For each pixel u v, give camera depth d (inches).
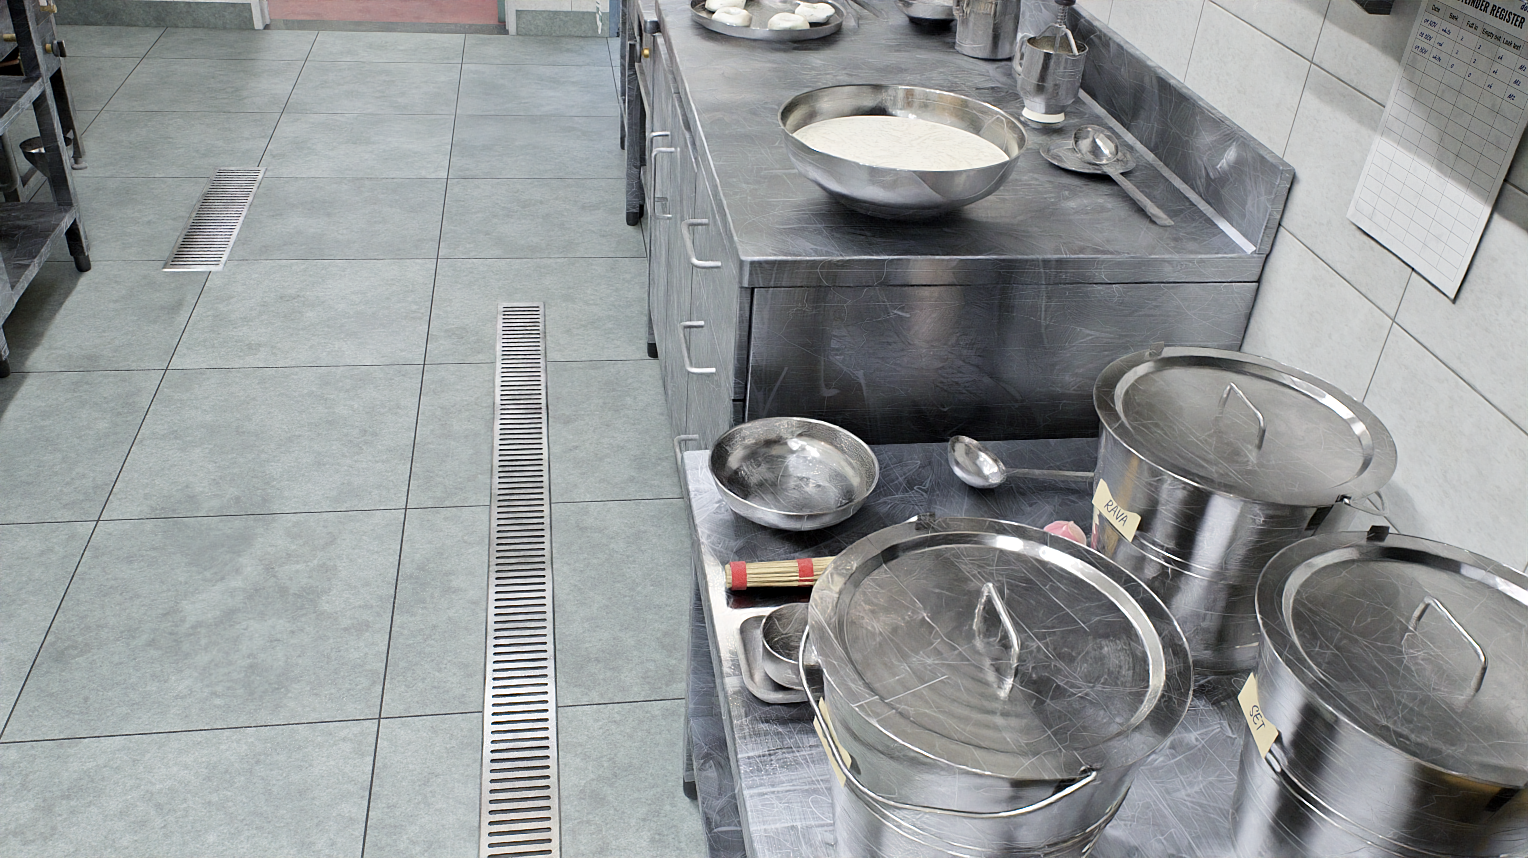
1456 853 38.01
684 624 89.50
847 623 39.46
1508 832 37.22
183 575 90.23
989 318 65.31
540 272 133.62
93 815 72.65
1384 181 56.62
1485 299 51.23
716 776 68.98
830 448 62.74
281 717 79.77
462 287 129.61
